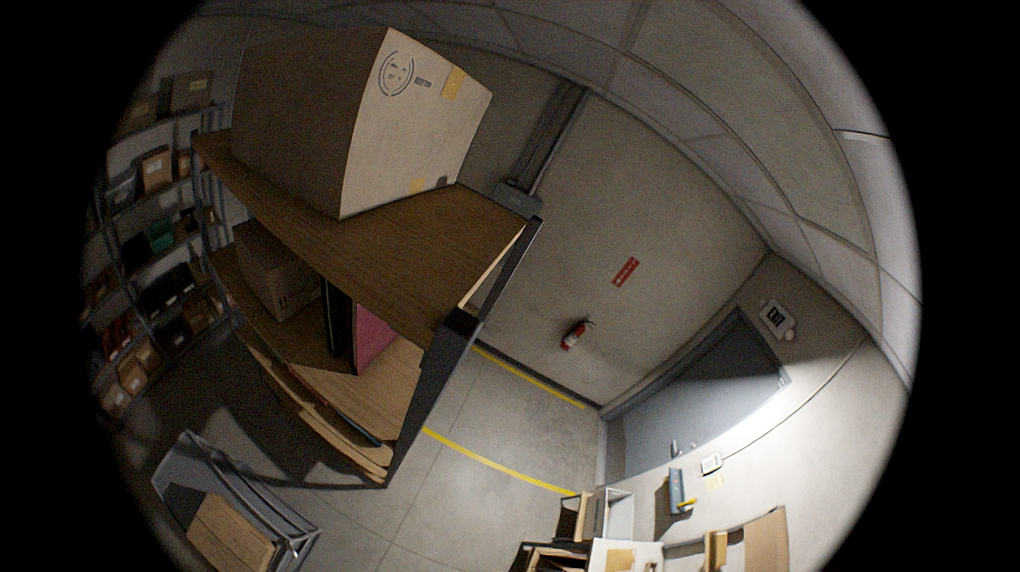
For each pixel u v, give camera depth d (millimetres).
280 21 516
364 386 557
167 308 693
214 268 482
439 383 247
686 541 720
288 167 236
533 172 1732
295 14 524
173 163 482
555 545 1067
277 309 508
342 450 1023
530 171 1735
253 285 521
